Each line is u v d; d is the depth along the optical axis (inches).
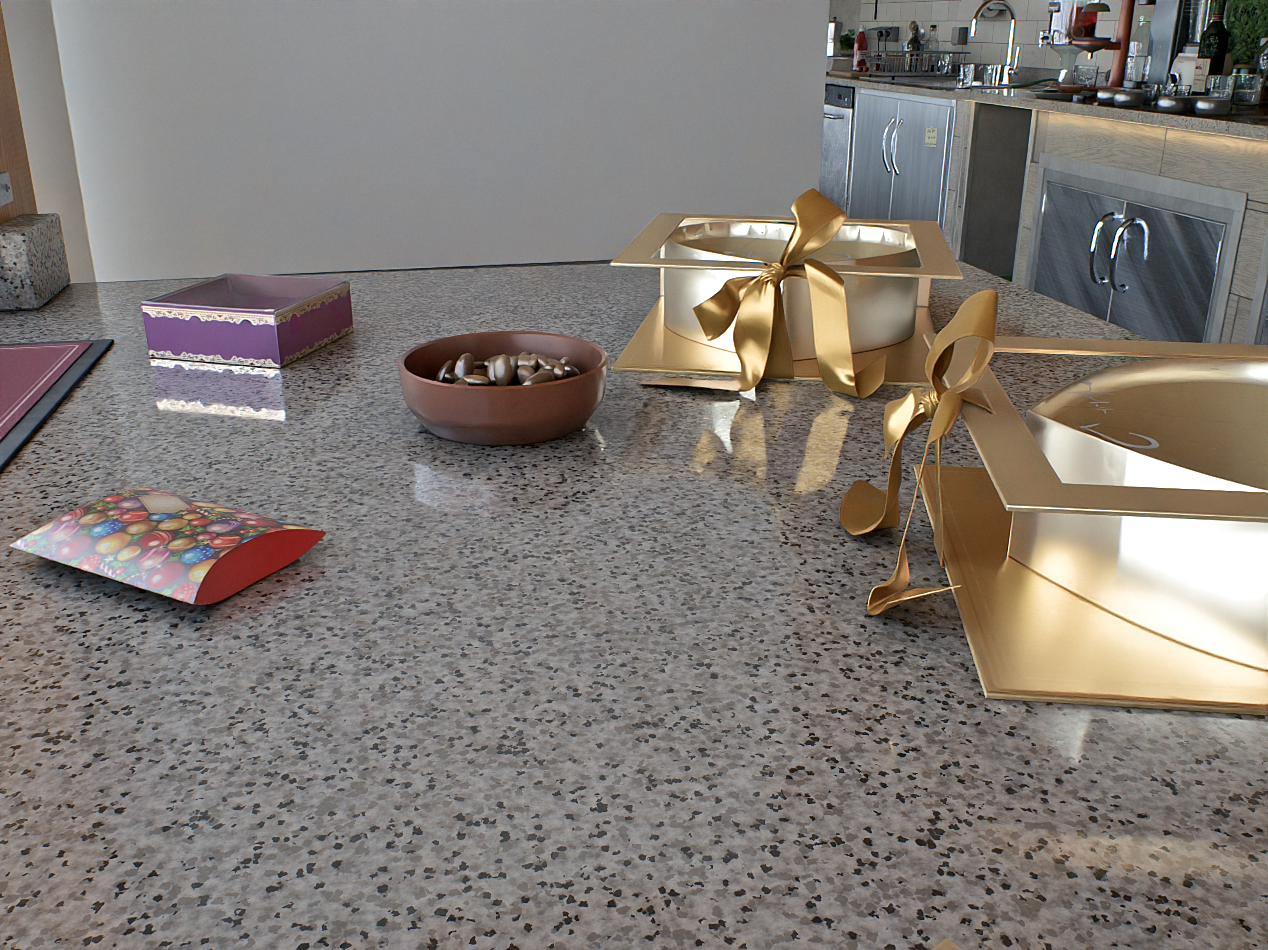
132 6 42.91
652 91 48.53
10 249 35.27
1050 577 18.44
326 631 17.09
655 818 13.10
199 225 46.17
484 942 11.31
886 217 207.77
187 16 43.45
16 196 38.81
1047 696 15.37
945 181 185.82
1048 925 11.55
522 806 13.29
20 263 35.47
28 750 14.25
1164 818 13.11
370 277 40.89
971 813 13.20
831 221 27.90
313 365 30.36
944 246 31.34
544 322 34.81
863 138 215.34
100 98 43.73
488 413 23.90
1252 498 14.68
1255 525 15.43
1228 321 114.63
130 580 17.79
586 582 18.63
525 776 13.82
